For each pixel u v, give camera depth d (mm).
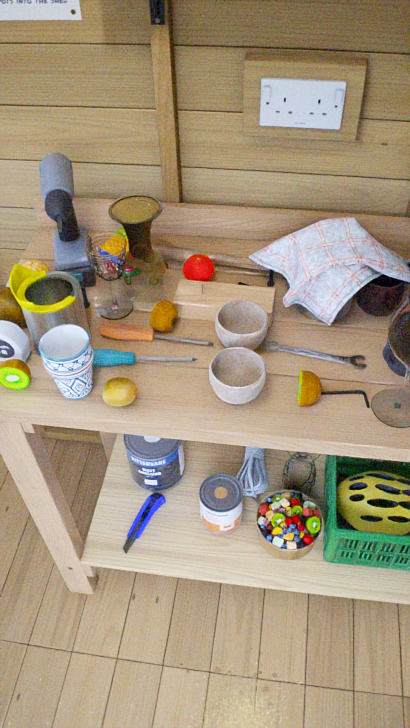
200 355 1035
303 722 1396
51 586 1636
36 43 1067
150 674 1476
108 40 1046
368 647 1508
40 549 1711
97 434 1940
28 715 1415
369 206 1221
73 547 1401
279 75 1019
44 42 1063
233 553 1463
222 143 1164
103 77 1098
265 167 1189
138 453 1480
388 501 1549
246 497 1568
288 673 1472
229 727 1392
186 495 1576
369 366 1009
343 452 921
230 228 1242
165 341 1059
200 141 1167
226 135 1150
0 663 1498
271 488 1584
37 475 1167
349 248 1006
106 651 1516
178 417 945
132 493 1583
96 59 1074
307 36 996
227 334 982
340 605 1585
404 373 977
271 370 1008
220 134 1150
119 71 1086
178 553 1466
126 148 1200
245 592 1615
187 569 1438
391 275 1026
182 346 1050
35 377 1008
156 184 1253
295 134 1094
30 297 1020
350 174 1174
